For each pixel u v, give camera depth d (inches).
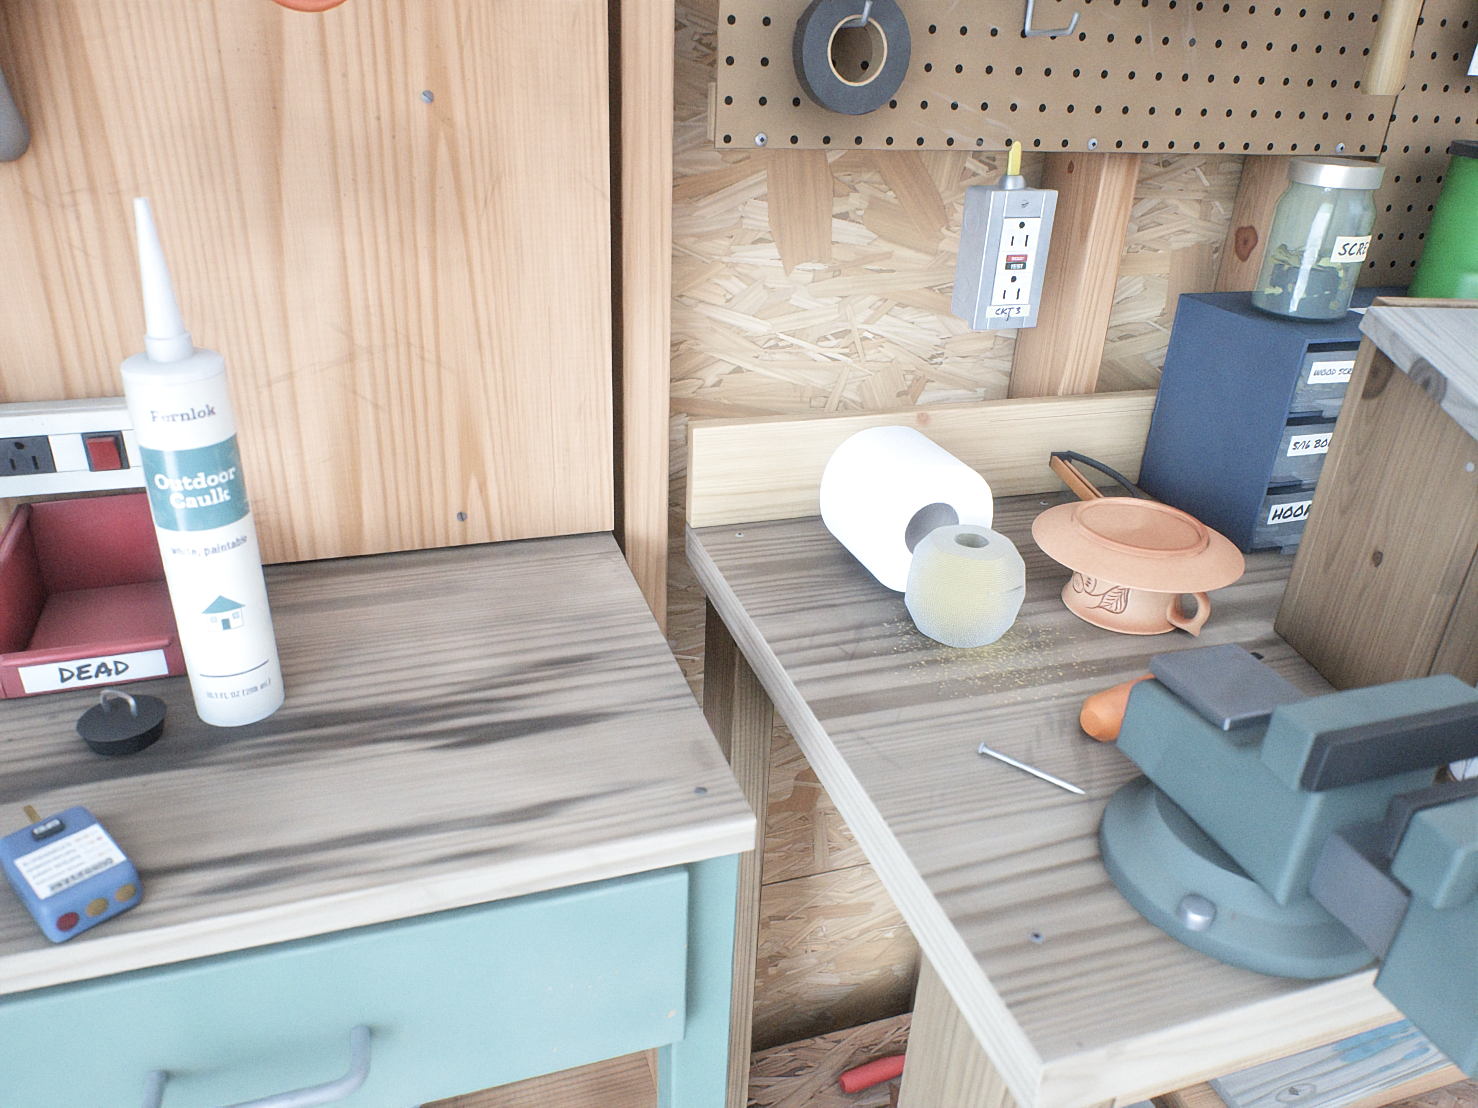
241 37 25.69
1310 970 19.46
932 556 28.77
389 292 29.36
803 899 51.48
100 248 26.73
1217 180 40.88
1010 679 28.21
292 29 25.95
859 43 30.08
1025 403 37.63
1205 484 37.01
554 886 21.96
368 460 31.24
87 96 25.25
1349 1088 46.76
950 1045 22.83
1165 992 19.19
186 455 21.96
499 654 28.24
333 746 24.48
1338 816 18.55
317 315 29.04
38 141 25.34
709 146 34.42
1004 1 30.82
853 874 51.80
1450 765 24.62
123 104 25.55
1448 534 24.47
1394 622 26.23
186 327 28.15
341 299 29.05
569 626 29.66
